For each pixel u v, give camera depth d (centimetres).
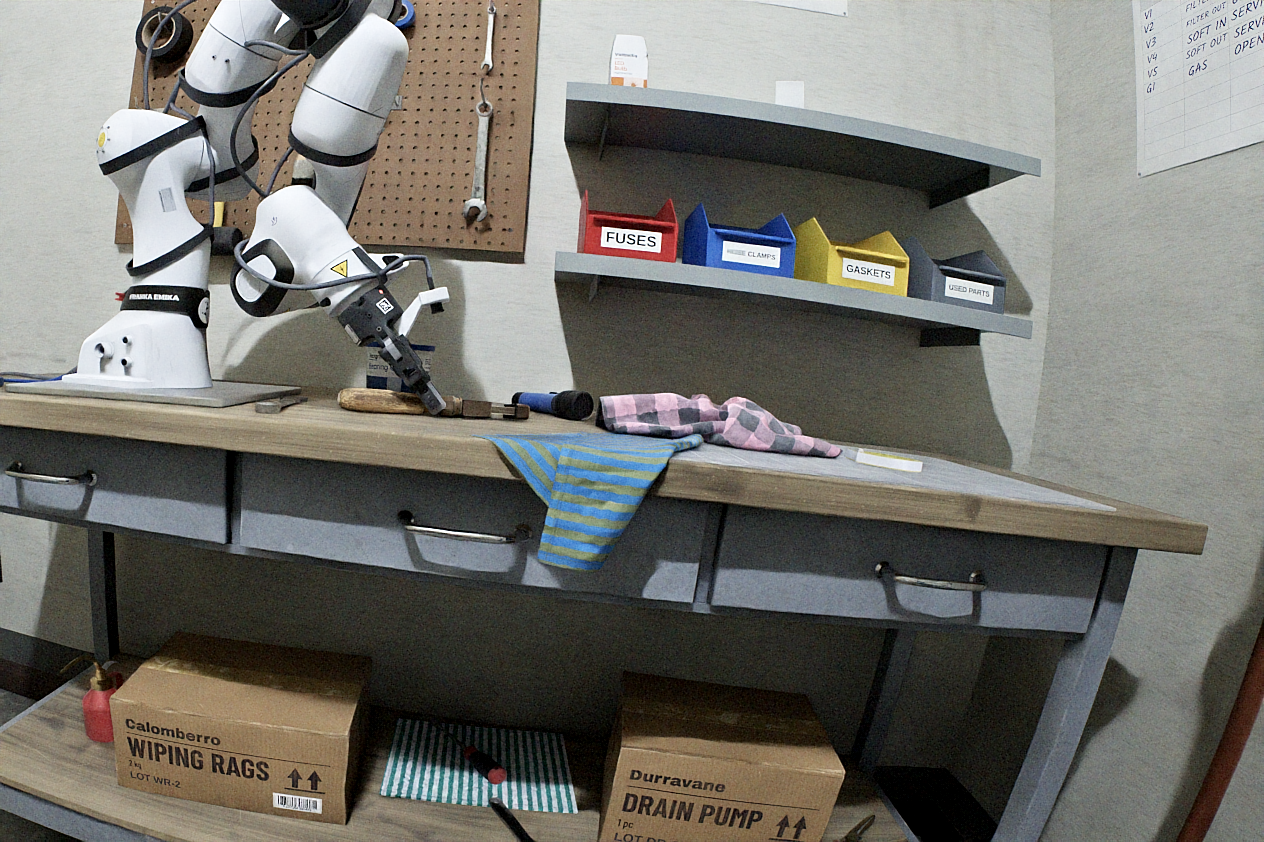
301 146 76.9
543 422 91.4
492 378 126.2
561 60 114.4
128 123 77.5
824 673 122.5
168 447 78.2
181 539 81.4
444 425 76.5
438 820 99.5
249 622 143.4
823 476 60.8
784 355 115.6
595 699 132.0
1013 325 84.7
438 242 121.8
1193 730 61.0
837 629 120.8
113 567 141.2
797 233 103.3
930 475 69.3
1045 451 103.2
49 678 157.4
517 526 71.8
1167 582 70.4
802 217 110.9
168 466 78.6
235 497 79.1
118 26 128.4
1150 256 75.8
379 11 74.2
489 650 134.4
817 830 82.8
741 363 117.3
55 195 137.1
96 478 80.6
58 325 141.5
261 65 78.4
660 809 89.2
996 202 102.2
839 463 72.3
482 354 125.9
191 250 87.8
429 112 118.1
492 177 118.1
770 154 105.3
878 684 113.4
